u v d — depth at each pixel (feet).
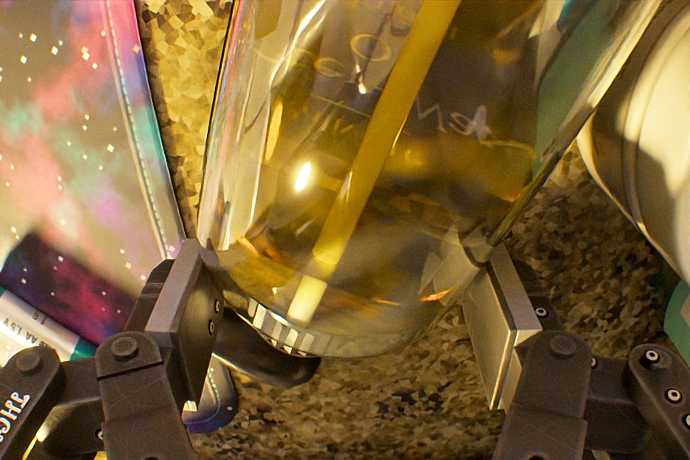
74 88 0.443
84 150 0.474
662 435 0.241
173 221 0.517
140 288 0.555
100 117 0.459
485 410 0.687
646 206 0.365
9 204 0.495
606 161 0.420
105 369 0.275
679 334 0.540
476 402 0.677
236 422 0.674
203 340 0.375
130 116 0.462
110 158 0.480
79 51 0.427
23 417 0.235
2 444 0.216
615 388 0.285
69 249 0.526
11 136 0.459
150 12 0.422
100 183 0.492
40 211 0.502
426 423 0.692
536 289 0.376
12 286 0.547
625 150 0.378
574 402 0.258
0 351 0.598
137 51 0.433
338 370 0.632
